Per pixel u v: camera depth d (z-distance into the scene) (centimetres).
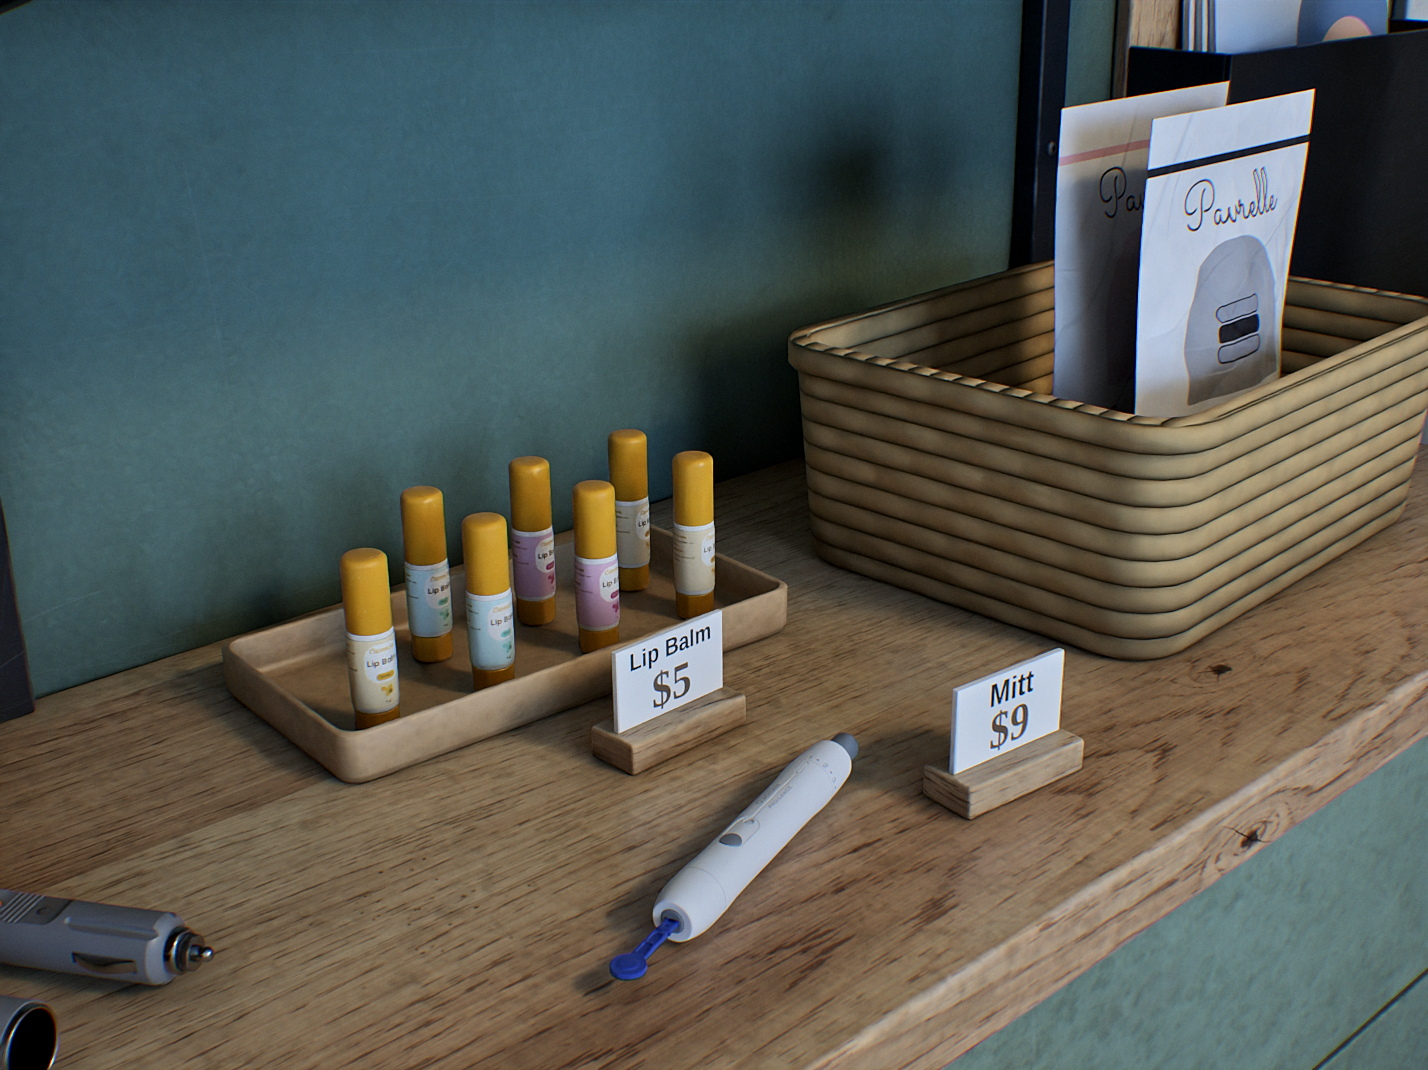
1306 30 106.9
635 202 78.2
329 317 68.9
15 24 57.7
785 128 83.4
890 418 70.0
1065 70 94.5
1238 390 71.9
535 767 58.8
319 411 69.7
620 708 58.2
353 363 70.2
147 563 66.2
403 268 70.7
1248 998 66.0
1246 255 70.8
